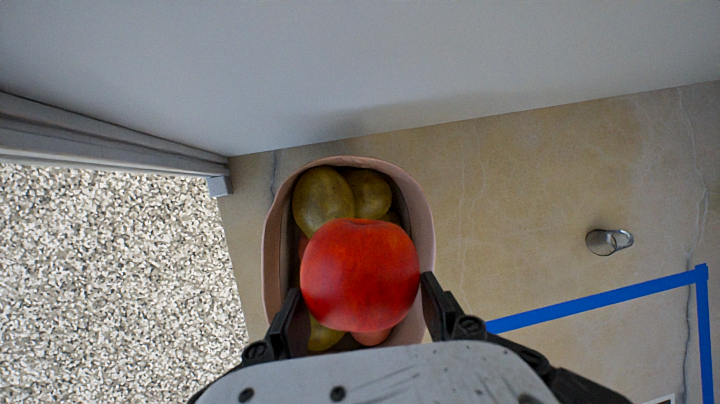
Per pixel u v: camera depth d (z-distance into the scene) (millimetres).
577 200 504
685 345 564
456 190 470
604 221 515
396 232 137
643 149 516
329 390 70
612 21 173
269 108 223
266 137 328
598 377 540
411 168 457
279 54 141
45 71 120
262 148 395
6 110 129
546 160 490
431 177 463
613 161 509
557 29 170
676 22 194
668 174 528
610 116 501
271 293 296
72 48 108
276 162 426
